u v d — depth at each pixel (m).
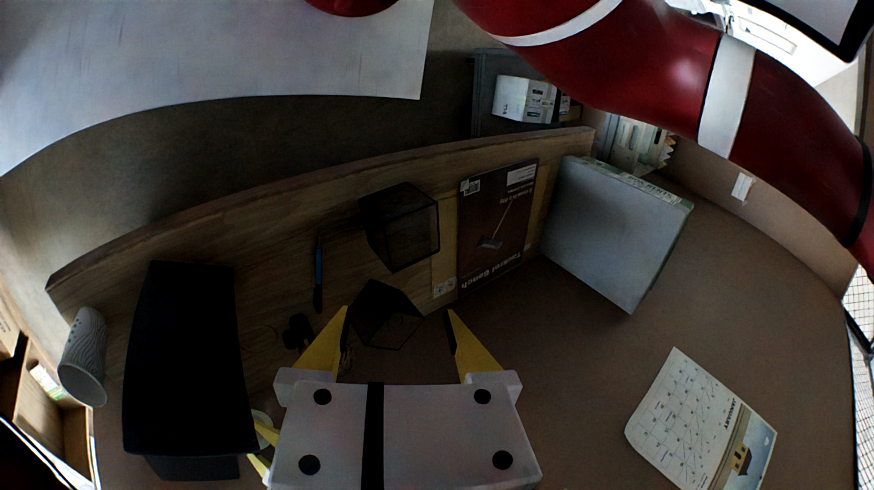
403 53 0.416
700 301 0.607
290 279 0.366
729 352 0.459
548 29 0.136
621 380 0.454
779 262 0.738
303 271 0.373
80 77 0.131
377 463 0.062
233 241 0.294
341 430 0.074
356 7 0.328
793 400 0.270
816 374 0.273
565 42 0.144
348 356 0.435
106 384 0.323
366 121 1.200
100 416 0.253
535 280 0.692
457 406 0.088
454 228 0.503
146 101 0.231
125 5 0.130
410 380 0.472
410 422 0.080
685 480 0.264
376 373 0.480
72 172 0.484
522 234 0.640
